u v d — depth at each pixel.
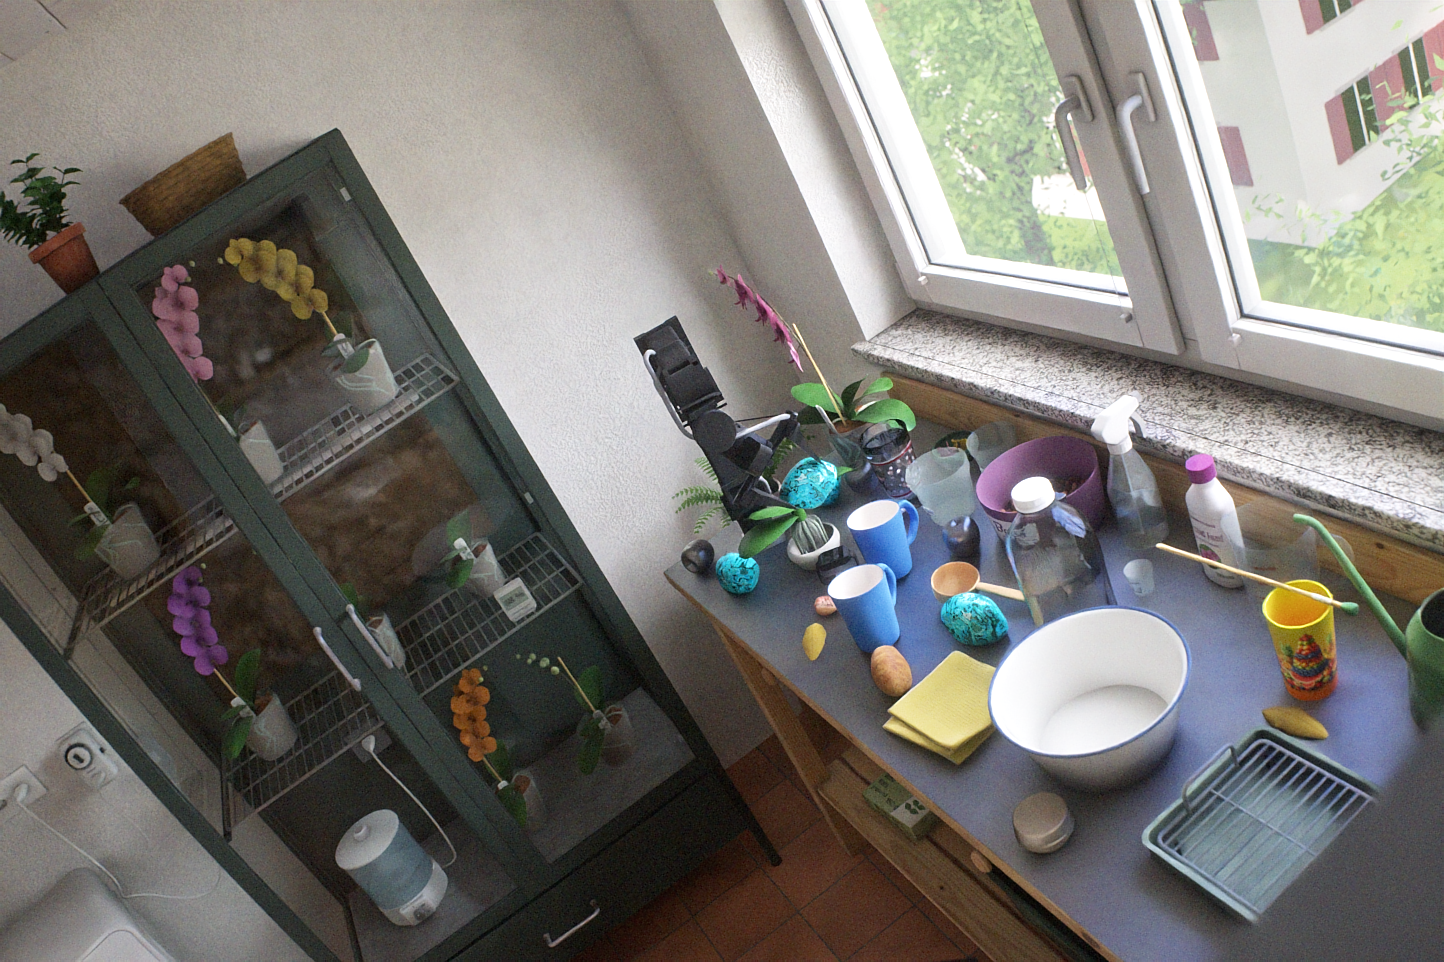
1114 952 1.091
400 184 2.236
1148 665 1.352
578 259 2.445
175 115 2.006
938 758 1.445
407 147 2.221
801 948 2.365
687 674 2.850
